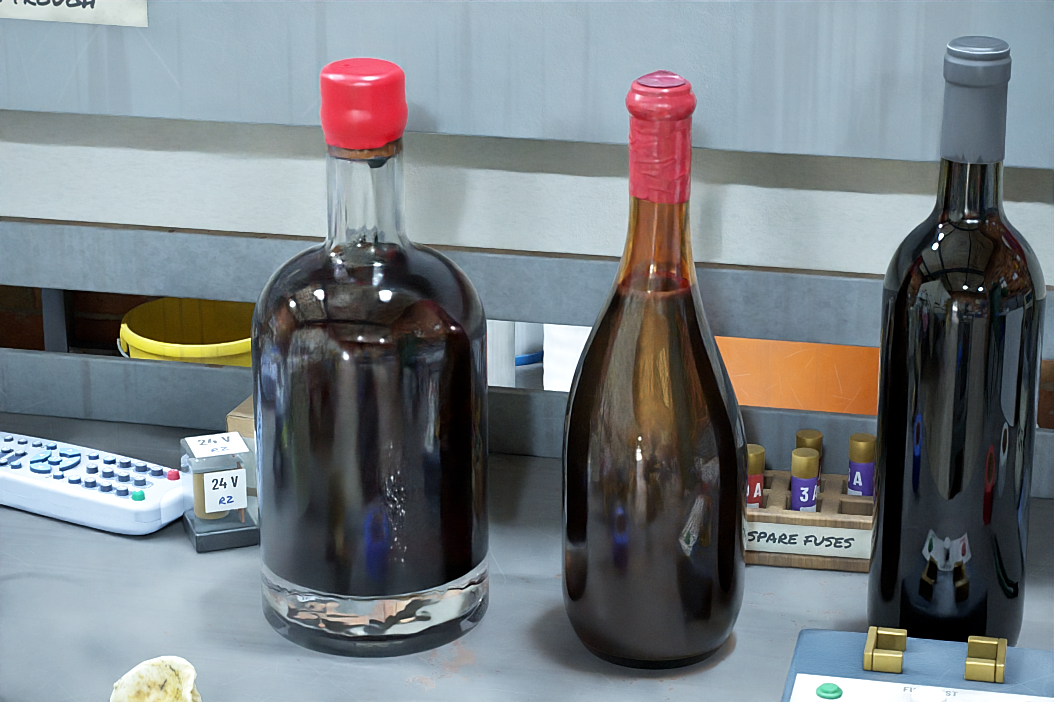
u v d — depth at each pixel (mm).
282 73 1335
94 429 1524
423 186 1453
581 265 1469
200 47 1340
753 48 1277
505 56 1306
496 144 1435
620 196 1430
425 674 1230
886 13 1257
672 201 1175
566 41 1297
